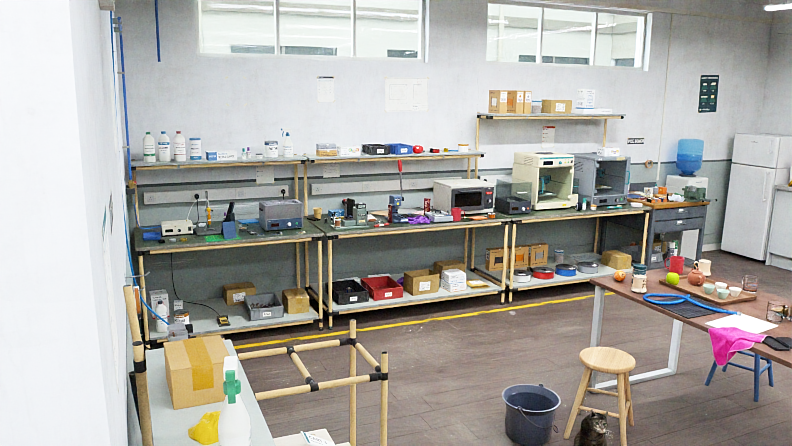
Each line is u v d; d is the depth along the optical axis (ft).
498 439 11.021
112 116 7.457
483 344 15.183
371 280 17.672
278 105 16.807
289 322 15.552
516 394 11.414
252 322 15.369
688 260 20.950
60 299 2.471
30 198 2.355
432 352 14.697
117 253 5.715
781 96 23.188
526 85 19.637
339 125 17.576
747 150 22.614
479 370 13.767
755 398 12.313
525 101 18.668
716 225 24.295
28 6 2.221
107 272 3.597
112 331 3.599
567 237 21.512
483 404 12.266
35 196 2.361
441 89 18.545
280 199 17.365
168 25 15.346
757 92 23.705
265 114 16.724
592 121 20.912
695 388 12.920
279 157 16.407
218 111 16.241
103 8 5.294
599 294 12.269
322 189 17.655
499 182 19.857
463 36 18.463
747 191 22.746
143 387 5.619
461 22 18.345
